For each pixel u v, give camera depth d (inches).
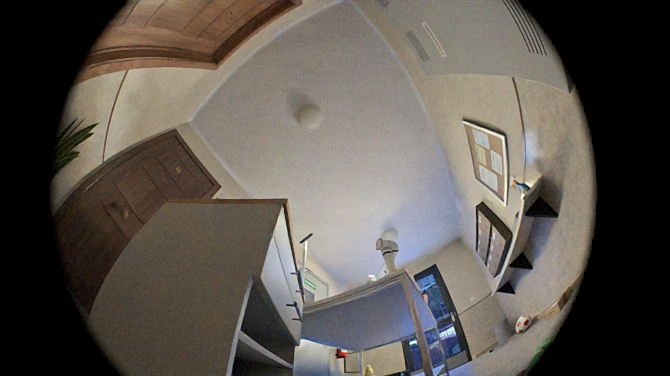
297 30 56.79
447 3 11.33
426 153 85.50
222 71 58.07
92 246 13.48
